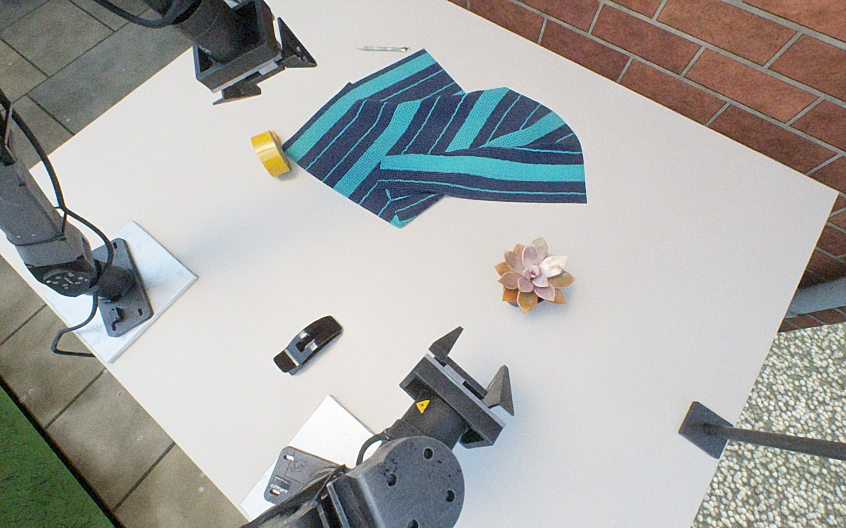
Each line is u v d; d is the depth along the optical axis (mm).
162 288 617
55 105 1840
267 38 365
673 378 557
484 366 571
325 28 846
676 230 643
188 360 586
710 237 637
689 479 510
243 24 369
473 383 320
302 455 513
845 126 627
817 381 1290
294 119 754
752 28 602
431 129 732
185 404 563
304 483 501
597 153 705
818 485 1180
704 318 588
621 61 779
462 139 722
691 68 705
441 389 313
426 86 772
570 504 503
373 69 797
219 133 746
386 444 257
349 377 570
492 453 528
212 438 545
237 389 568
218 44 355
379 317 603
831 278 871
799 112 652
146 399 567
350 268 634
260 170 712
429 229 657
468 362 573
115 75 1902
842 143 648
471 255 637
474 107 734
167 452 1267
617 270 620
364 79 784
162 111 771
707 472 512
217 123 756
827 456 354
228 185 701
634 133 719
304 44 830
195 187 702
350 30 842
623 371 562
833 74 584
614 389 554
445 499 214
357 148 721
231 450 538
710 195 666
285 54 393
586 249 635
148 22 327
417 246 646
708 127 774
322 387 566
